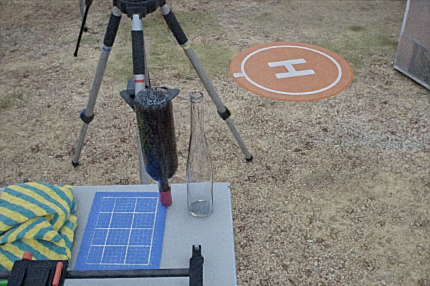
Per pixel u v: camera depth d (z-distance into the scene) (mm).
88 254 1055
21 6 4101
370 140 2590
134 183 2341
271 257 1986
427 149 2526
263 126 2696
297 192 2284
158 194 1201
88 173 2399
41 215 1062
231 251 1064
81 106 2868
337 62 3252
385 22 3770
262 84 3034
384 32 3628
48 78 3130
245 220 2148
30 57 3363
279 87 3006
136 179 2363
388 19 3815
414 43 2954
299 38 3546
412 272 1914
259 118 2756
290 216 2164
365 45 3458
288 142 2582
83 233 1106
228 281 1002
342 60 3274
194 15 3881
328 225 2119
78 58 3338
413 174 2374
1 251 1030
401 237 2058
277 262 1965
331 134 2634
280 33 3612
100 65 1955
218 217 1144
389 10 3957
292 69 3180
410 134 2629
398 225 2113
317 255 1991
